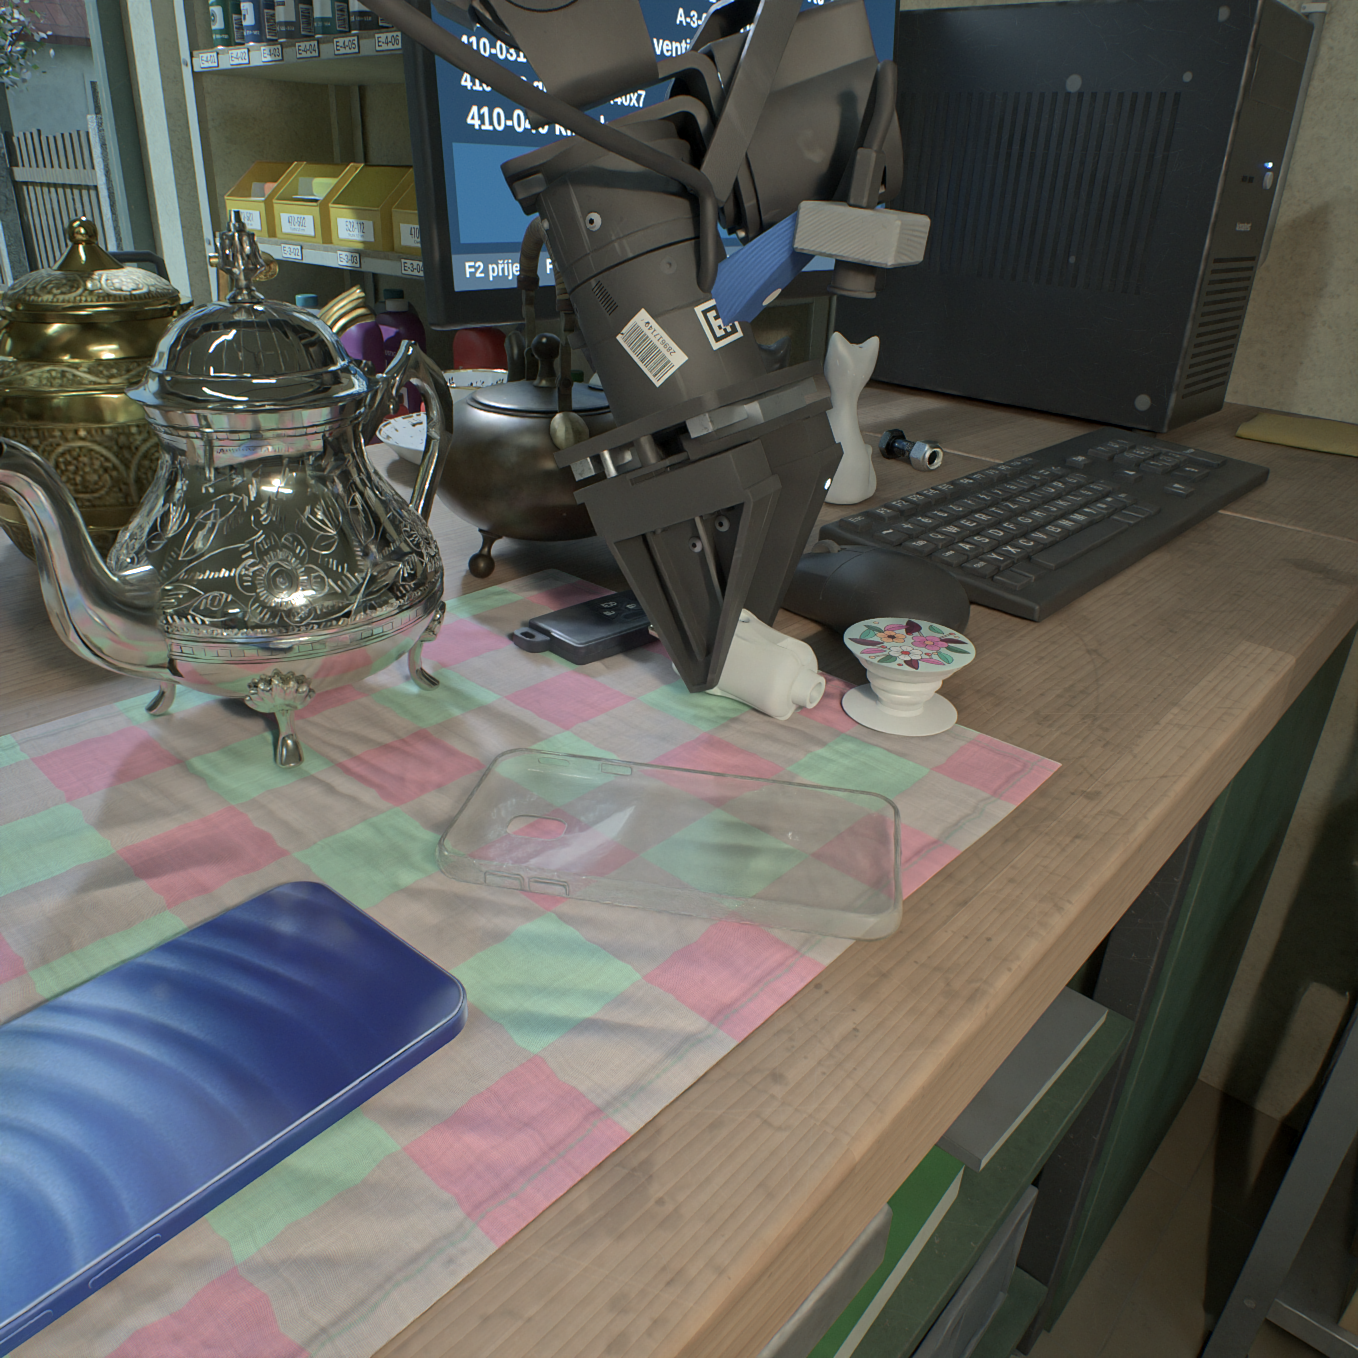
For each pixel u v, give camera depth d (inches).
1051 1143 29.36
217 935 11.12
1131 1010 33.89
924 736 16.47
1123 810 14.78
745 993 11.12
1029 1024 12.80
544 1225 8.58
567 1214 8.68
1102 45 34.12
